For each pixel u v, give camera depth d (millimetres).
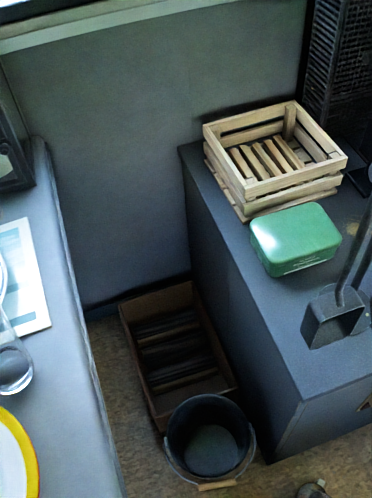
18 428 463
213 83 901
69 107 837
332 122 1017
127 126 915
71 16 707
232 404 1058
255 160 896
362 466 1114
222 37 826
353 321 596
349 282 753
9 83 727
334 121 923
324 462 1129
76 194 1012
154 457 1170
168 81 864
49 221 709
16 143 683
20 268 649
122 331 1411
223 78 899
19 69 746
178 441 1122
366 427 1176
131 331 1404
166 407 1248
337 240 741
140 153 982
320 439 1079
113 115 884
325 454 1142
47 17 695
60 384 542
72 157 930
